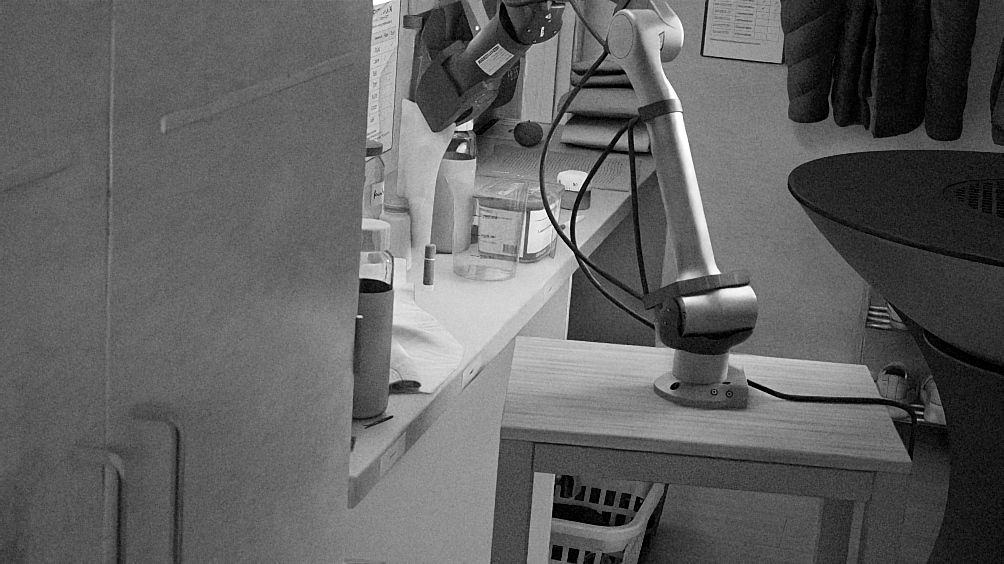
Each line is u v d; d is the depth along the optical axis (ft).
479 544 10.143
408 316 7.901
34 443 3.762
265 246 4.929
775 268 16.055
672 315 6.825
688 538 13.103
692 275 6.909
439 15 11.295
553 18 7.822
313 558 5.716
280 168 4.962
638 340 13.207
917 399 15.691
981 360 10.150
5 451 3.644
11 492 3.692
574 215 7.178
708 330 6.868
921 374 15.935
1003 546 10.849
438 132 8.402
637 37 7.042
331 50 5.241
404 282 8.455
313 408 5.517
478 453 10.013
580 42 15.851
